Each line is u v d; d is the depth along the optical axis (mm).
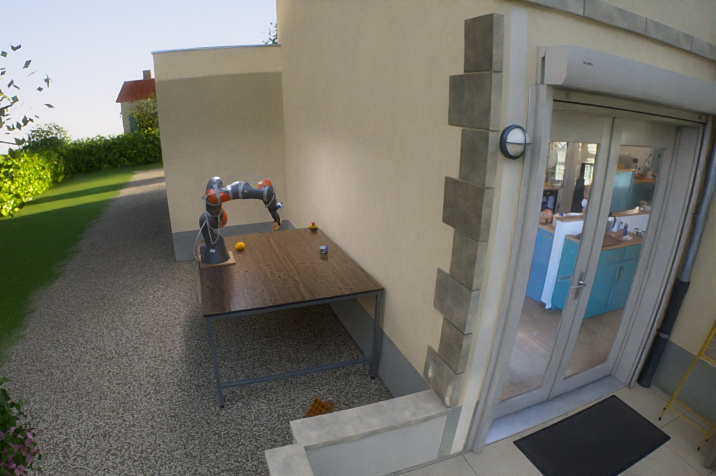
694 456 2013
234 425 2844
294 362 3550
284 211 6003
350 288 2959
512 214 1826
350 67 2994
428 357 2429
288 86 4975
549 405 2743
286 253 3671
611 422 2463
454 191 1956
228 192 3008
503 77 1546
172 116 5117
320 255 3592
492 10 1426
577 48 1370
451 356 2167
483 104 1616
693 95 1627
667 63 1722
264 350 3741
